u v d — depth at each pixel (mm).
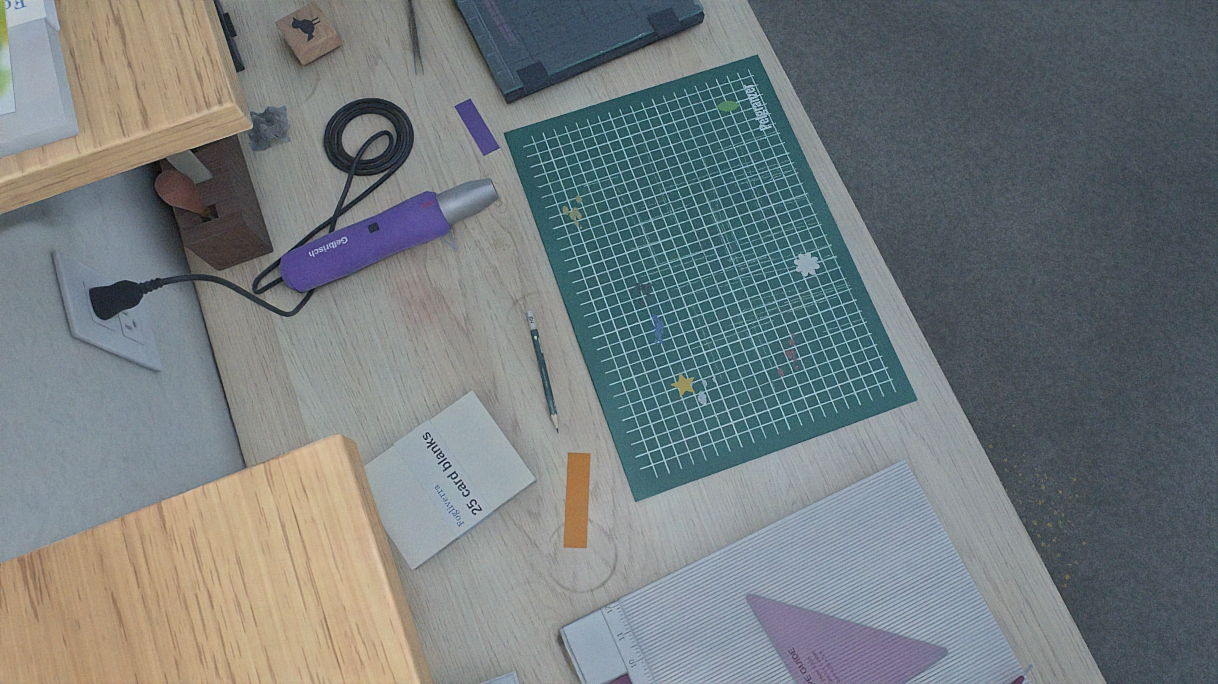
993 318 1656
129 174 771
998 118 1779
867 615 726
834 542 742
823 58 1816
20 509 442
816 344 804
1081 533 1542
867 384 794
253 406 786
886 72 1808
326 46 880
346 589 265
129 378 619
